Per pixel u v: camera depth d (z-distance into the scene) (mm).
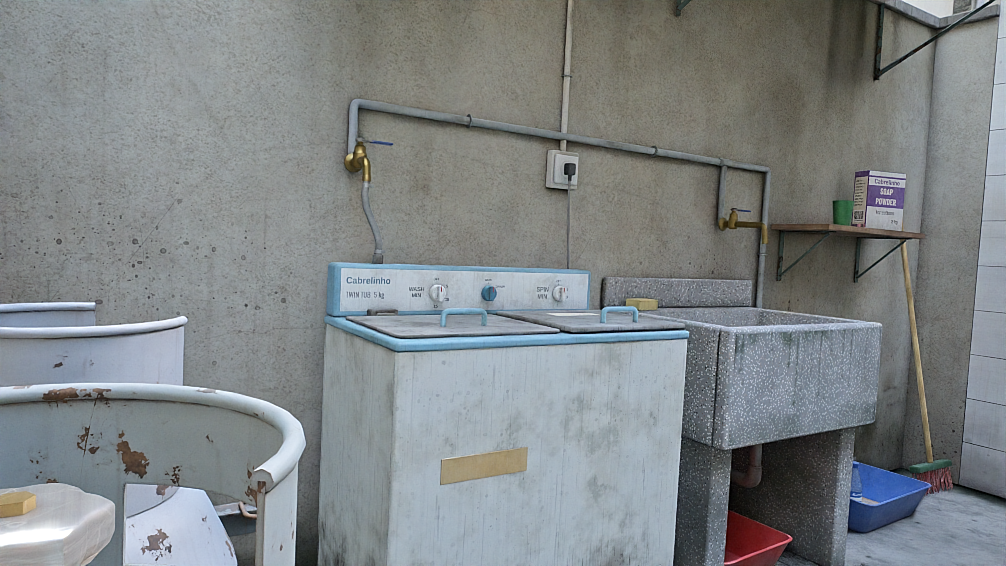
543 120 1956
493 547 1337
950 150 3050
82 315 709
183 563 594
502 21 1859
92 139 1364
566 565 1443
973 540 2391
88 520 254
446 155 1796
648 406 1542
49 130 1324
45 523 239
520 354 1339
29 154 1310
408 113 1701
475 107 1832
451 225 1819
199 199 1478
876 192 2663
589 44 2027
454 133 1804
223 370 1531
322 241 1632
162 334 598
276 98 1551
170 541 591
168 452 353
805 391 1868
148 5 1400
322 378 1656
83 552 249
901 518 2546
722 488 1783
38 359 524
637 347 1510
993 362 2893
